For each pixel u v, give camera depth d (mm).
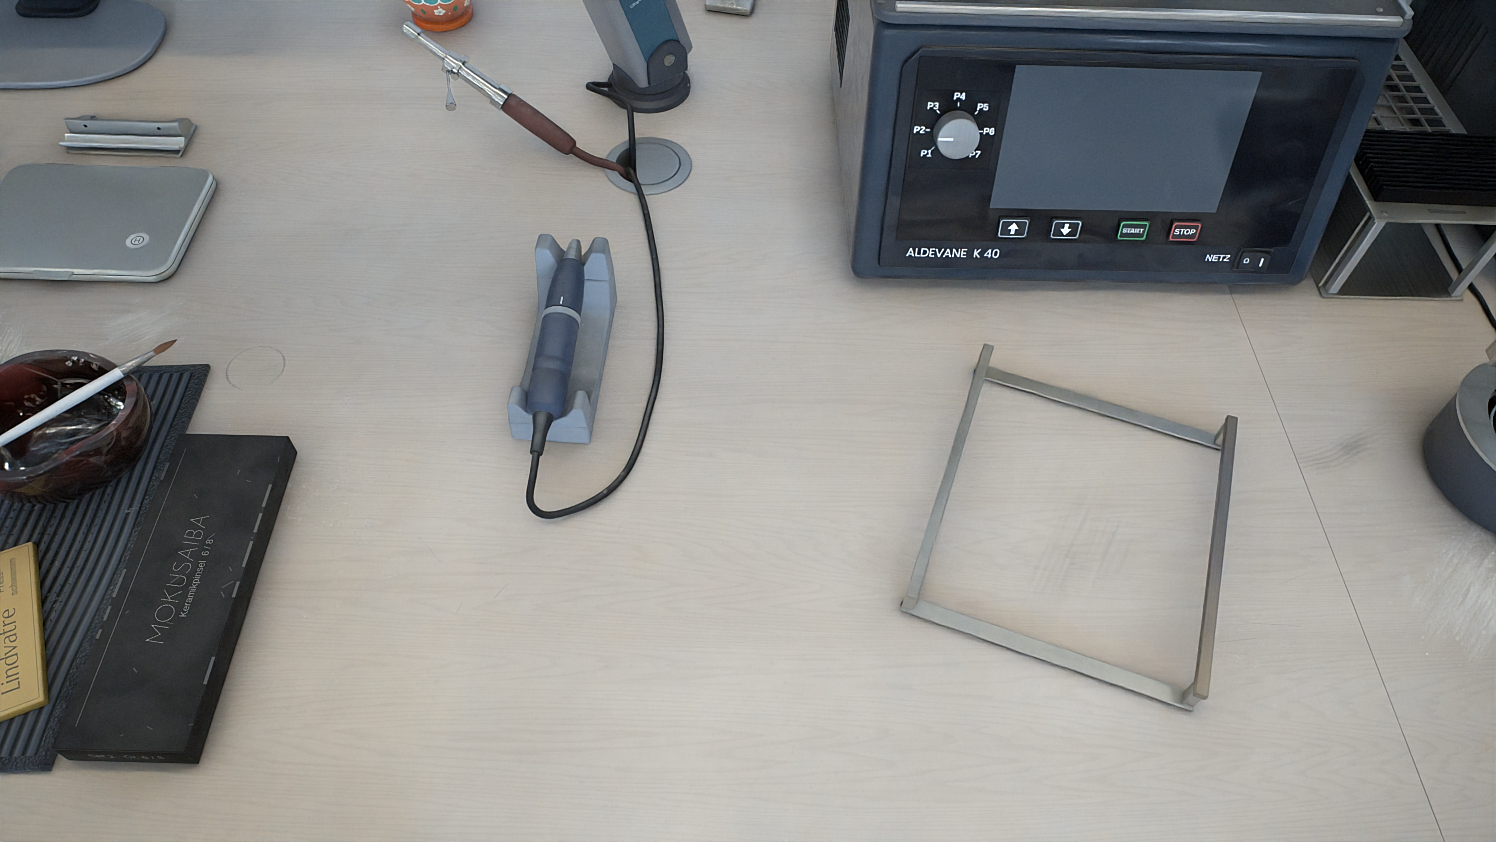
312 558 696
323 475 736
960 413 786
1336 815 612
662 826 598
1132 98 750
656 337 823
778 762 622
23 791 598
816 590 693
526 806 603
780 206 919
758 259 879
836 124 957
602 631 670
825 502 734
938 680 657
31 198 880
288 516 715
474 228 892
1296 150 776
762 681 653
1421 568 715
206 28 1059
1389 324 855
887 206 803
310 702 636
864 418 780
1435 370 826
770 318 838
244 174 925
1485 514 722
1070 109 755
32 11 1045
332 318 825
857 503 735
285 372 791
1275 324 851
